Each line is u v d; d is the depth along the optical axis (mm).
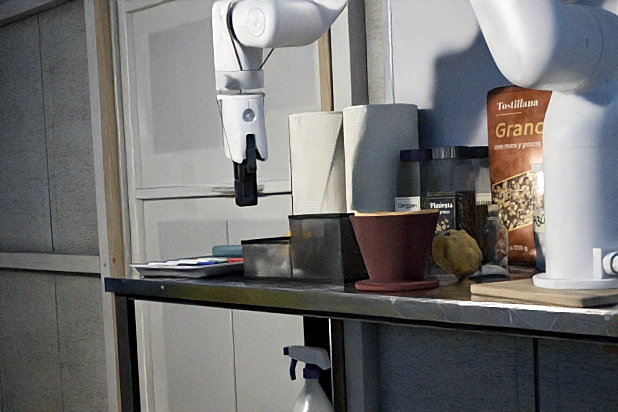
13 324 3185
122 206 2578
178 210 2469
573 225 1045
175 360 2535
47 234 2959
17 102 3037
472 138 1655
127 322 1614
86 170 2754
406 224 1191
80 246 2815
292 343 2180
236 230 2299
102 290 2643
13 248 3140
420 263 1220
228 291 1381
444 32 1682
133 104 2559
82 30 2709
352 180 1673
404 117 1647
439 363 1834
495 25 1017
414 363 1881
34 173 2991
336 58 1903
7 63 3067
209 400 2436
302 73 2084
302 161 1754
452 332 1804
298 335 2163
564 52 978
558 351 1636
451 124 1687
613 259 1023
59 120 2847
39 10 2847
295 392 2186
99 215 2623
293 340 2177
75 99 2768
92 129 2615
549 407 1658
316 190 1744
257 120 1428
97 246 2743
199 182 2393
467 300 1069
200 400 2465
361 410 1930
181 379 2521
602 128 1030
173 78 2440
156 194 2493
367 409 1929
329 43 1915
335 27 1898
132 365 1662
